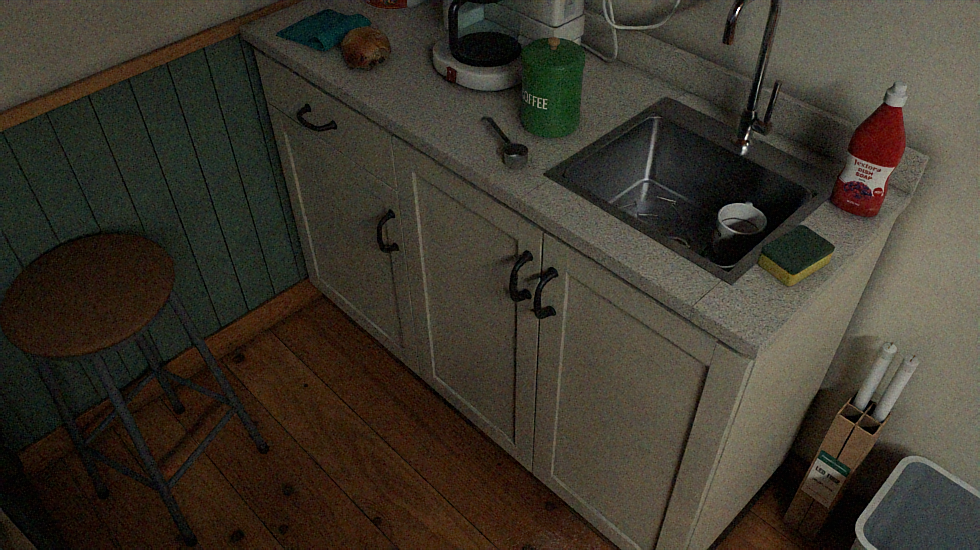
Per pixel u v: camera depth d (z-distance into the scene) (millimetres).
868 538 1646
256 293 2193
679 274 1142
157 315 1478
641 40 1516
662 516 1502
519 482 1917
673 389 1269
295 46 1649
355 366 2184
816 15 1267
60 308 1443
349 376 2159
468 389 1867
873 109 1277
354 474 1939
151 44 1621
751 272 1143
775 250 1129
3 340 1707
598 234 1207
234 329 2189
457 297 1665
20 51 1443
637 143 1452
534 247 1341
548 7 1487
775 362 1205
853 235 1198
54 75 1511
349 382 2144
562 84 1317
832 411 1692
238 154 1911
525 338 1524
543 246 1320
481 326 1652
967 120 1173
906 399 1527
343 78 1551
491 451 1981
